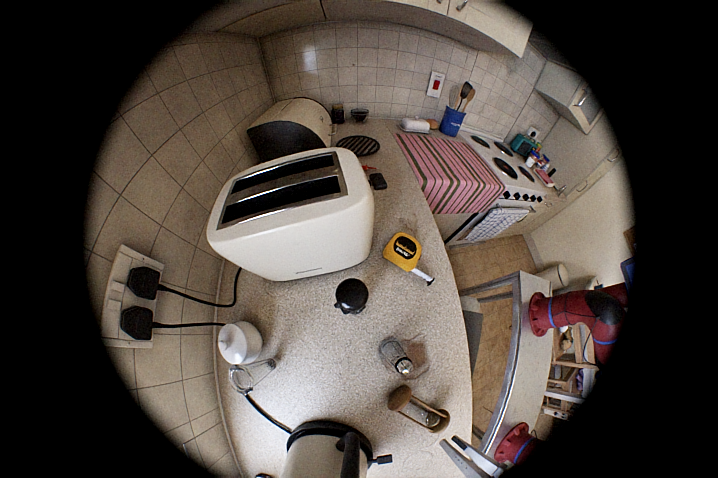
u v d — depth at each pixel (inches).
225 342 6.25
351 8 5.70
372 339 9.86
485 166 21.16
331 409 7.01
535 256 47.22
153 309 3.47
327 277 12.12
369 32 11.51
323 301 11.20
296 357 8.98
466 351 8.83
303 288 11.64
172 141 5.10
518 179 20.68
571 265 26.38
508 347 32.24
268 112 15.49
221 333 7.01
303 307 10.91
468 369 8.02
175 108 4.10
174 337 4.76
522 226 40.02
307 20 7.72
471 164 20.85
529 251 50.73
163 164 4.88
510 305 39.90
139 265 3.09
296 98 19.39
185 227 7.78
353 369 8.74
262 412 6.04
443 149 22.45
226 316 9.91
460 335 9.56
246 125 14.80
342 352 9.37
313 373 8.46
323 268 10.48
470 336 29.22
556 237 34.79
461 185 18.38
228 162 12.82
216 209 6.27
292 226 5.79
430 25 7.82
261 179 7.95
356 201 6.26
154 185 4.46
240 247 5.78
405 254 11.51
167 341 4.05
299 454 3.13
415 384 7.96
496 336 35.24
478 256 50.35
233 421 4.85
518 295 15.93
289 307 10.85
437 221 31.02
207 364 6.65
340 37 12.16
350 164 7.50
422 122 23.45
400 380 8.22
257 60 11.60
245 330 7.87
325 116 21.18
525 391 7.53
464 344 9.15
